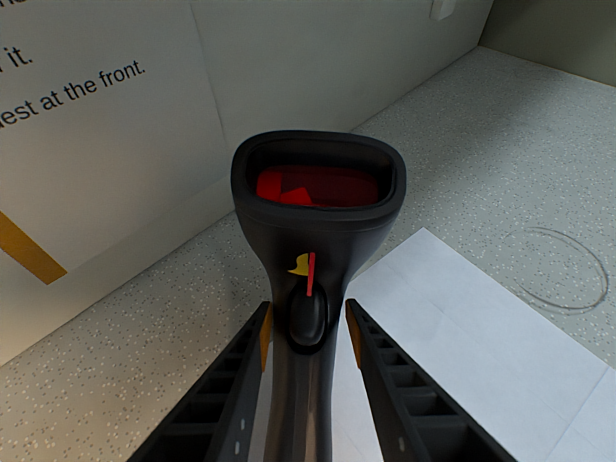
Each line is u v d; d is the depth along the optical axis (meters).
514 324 0.230
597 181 0.316
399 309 0.238
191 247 0.277
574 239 0.274
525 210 0.295
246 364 0.107
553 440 0.187
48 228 0.191
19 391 0.210
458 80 0.438
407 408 0.088
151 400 0.205
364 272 0.258
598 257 0.263
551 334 0.225
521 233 0.279
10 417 0.201
